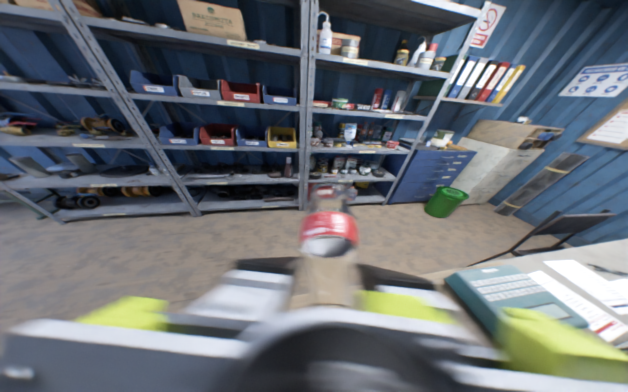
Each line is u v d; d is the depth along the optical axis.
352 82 1.476
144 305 0.065
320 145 1.535
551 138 1.638
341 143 1.624
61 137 1.136
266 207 1.788
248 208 1.750
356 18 1.194
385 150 1.578
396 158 1.961
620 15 1.450
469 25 1.348
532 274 0.616
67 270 1.125
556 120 1.832
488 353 0.063
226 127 1.473
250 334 0.051
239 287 0.069
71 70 1.136
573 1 1.365
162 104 1.336
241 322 0.051
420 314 0.050
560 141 1.810
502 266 0.412
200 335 0.051
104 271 1.140
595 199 1.653
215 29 0.869
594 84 1.589
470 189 2.077
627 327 0.482
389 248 1.539
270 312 0.057
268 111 1.541
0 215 1.489
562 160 1.686
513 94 1.864
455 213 2.153
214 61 1.242
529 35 1.505
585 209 1.712
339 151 1.475
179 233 1.483
